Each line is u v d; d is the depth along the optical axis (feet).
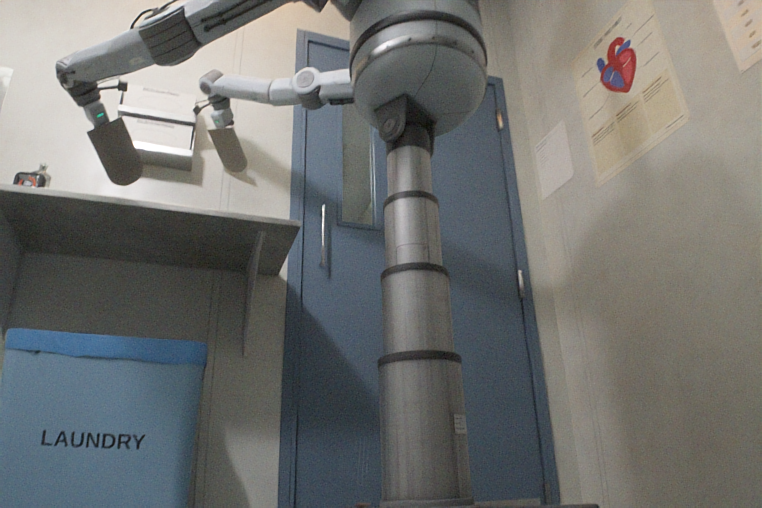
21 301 5.081
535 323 7.003
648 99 5.974
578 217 6.981
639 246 5.939
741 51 4.834
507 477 6.142
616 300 6.195
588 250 6.737
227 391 5.454
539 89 8.122
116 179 4.477
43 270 5.256
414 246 3.469
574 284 6.925
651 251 5.767
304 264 6.241
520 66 8.704
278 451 5.412
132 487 3.779
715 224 5.012
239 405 5.444
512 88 8.544
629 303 5.999
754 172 4.639
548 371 6.850
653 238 5.756
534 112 8.193
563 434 6.593
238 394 5.479
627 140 6.252
